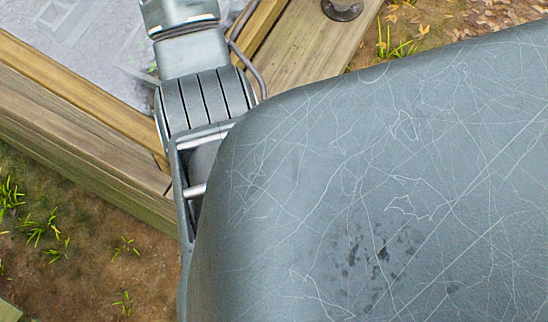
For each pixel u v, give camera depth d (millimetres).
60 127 815
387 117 72
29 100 833
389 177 69
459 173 69
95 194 1403
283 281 64
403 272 64
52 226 1358
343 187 68
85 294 1309
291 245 66
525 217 66
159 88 469
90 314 1292
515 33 77
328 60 853
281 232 67
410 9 1609
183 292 278
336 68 847
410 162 69
